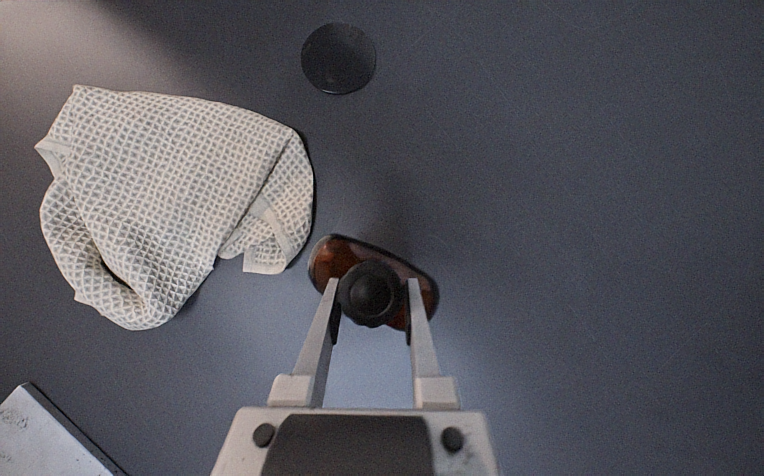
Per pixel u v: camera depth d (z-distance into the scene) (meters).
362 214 0.362
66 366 0.348
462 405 0.347
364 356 0.350
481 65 0.375
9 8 0.379
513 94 0.373
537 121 0.371
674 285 0.357
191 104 0.348
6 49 0.375
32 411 0.333
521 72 0.375
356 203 0.363
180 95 0.372
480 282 0.357
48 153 0.358
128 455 0.342
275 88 0.373
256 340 0.351
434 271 0.357
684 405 0.347
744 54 0.377
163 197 0.330
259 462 0.083
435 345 0.351
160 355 0.350
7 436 0.331
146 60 0.375
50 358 0.349
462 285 0.356
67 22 0.378
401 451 0.070
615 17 0.380
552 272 0.358
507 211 0.363
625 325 0.353
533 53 0.377
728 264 0.359
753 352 0.352
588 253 0.359
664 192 0.365
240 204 0.344
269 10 0.380
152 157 0.333
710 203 0.364
